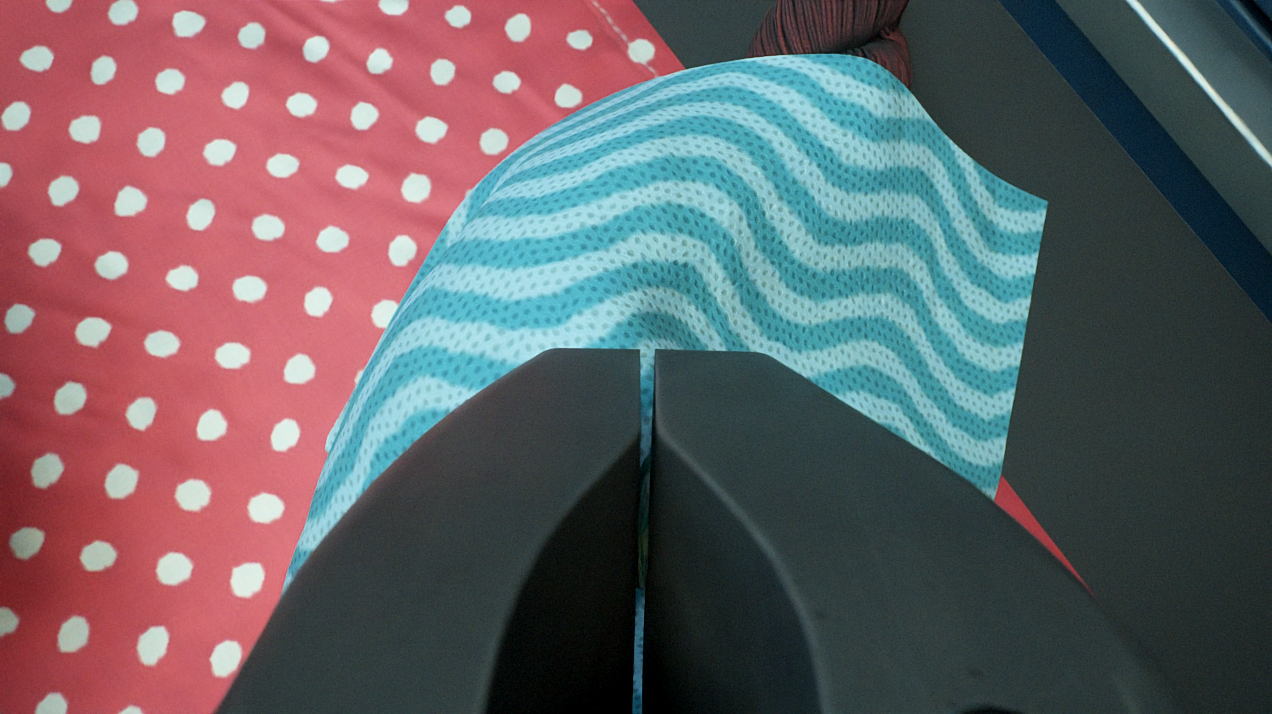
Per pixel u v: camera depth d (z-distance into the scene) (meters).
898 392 0.179
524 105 0.201
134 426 0.179
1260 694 0.186
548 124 0.200
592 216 0.141
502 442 0.078
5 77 0.192
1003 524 0.067
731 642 0.074
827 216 0.167
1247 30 0.275
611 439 0.079
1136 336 0.201
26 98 0.192
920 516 0.068
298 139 0.195
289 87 0.197
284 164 0.193
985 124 0.210
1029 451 0.193
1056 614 0.057
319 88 0.198
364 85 0.199
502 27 0.204
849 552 0.063
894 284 0.181
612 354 0.101
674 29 0.209
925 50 0.213
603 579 0.081
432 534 0.064
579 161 0.151
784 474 0.073
